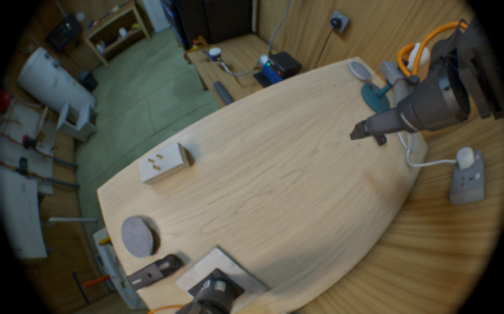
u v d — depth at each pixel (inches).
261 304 8.21
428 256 3.81
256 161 12.33
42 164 20.68
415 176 12.01
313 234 10.40
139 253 8.45
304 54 32.79
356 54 20.68
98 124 50.51
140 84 58.05
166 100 54.21
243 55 38.87
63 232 21.10
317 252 9.86
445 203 5.36
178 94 55.18
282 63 26.71
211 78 35.43
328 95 15.01
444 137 10.64
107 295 22.16
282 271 9.36
